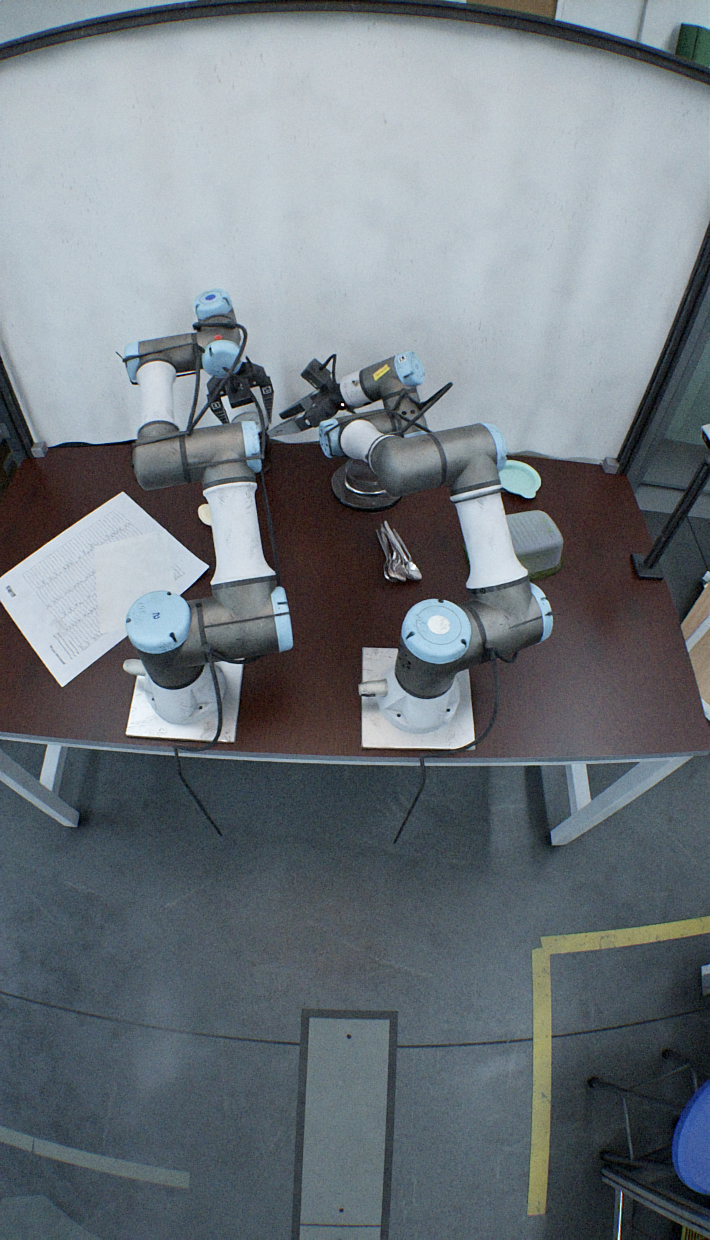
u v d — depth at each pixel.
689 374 1.681
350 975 1.340
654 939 1.364
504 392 1.154
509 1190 0.996
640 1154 1.015
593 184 0.755
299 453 1.254
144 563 1.081
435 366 1.117
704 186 0.706
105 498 1.176
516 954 1.366
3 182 0.735
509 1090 1.161
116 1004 1.263
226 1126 1.104
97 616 1.015
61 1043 1.186
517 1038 1.239
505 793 1.614
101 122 0.673
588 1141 1.058
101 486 1.196
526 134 0.693
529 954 1.364
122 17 0.498
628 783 1.113
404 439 0.756
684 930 1.370
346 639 1.002
